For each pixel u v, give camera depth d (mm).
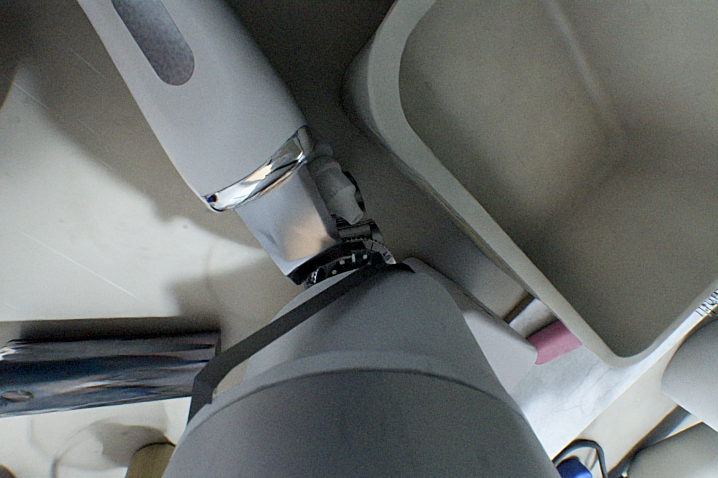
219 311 185
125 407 190
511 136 195
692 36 144
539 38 178
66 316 163
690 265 165
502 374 171
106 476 202
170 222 162
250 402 50
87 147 141
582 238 210
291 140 106
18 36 123
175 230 164
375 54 77
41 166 139
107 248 158
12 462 182
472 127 186
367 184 184
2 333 158
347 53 158
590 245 204
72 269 156
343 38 155
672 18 144
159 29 100
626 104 195
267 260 183
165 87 103
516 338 166
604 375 313
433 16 159
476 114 184
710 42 142
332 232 120
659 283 170
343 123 169
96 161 144
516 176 206
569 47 184
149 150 148
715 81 153
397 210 195
